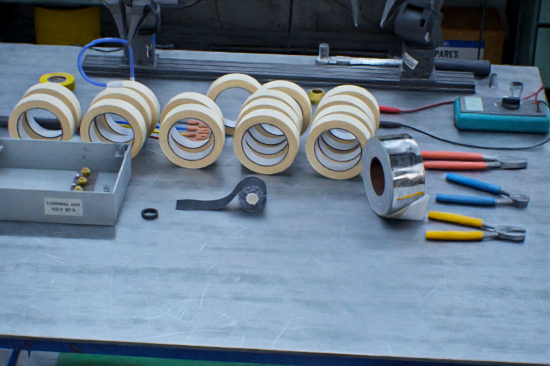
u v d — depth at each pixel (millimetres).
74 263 2105
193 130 2523
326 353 1910
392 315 1995
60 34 4572
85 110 2599
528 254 2157
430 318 1990
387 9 2416
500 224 2241
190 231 2200
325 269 2105
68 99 2417
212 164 2410
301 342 1929
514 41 4425
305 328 1960
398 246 2171
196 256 2131
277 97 2405
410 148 2205
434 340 1940
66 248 2144
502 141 2518
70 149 2352
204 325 1962
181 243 2165
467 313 2003
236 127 2400
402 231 2214
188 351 1972
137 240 2171
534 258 2147
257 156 2395
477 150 2482
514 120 2537
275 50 4608
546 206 2299
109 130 2470
